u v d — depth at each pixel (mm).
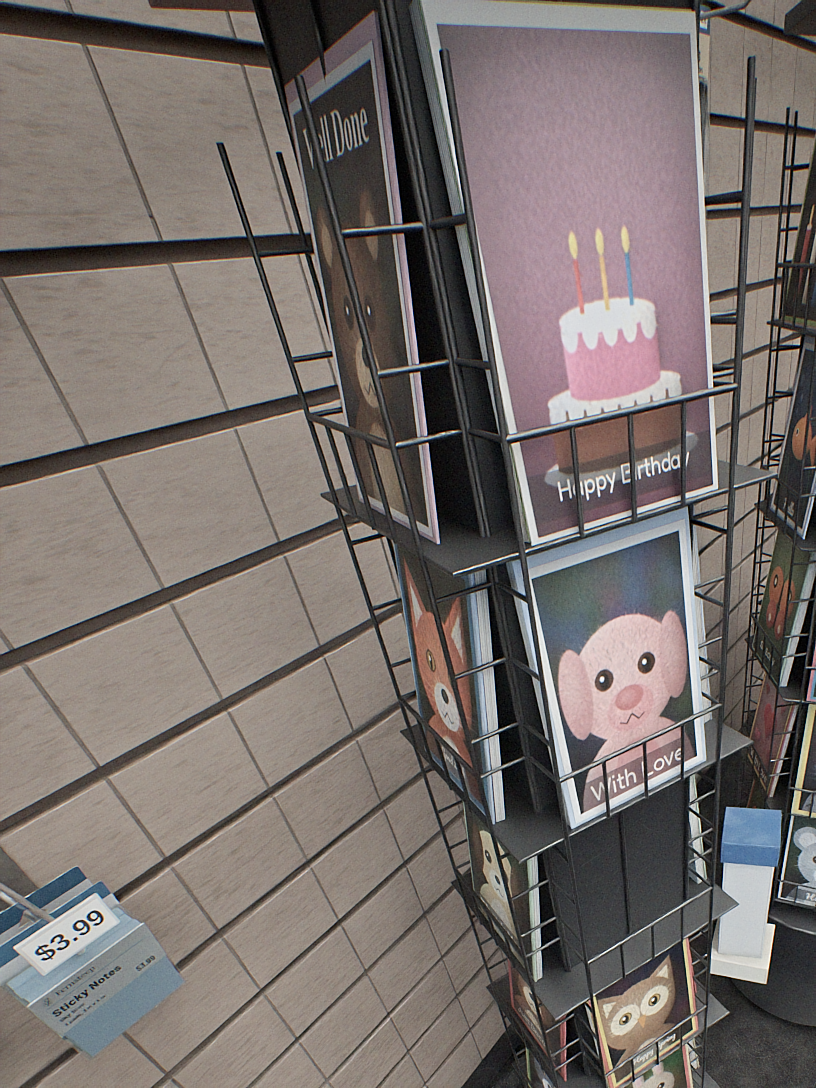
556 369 305
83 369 437
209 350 495
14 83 375
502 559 325
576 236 286
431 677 479
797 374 764
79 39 400
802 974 1179
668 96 284
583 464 330
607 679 427
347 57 262
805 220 662
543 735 448
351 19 254
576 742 434
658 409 340
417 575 435
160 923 596
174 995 629
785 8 1009
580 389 314
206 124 454
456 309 292
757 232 1140
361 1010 865
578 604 392
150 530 497
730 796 1858
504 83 251
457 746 482
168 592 532
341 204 308
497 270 275
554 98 262
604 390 321
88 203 415
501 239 272
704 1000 799
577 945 599
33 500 435
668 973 689
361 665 700
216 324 494
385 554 686
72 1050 572
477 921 1043
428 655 469
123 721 520
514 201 269
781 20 1010
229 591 560
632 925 634
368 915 823
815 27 602
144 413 472
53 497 443
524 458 313
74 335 428
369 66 251
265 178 493
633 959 614
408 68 244
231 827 627
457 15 237
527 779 472
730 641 1625
